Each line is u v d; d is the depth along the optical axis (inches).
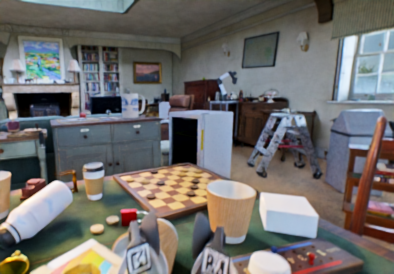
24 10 175.38
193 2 167.33
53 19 196.94
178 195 28.50
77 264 9.41
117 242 15.23
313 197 91.92
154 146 84.27
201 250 7.65
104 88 260.55
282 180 110.46
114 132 77.79
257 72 184.08
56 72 229.28
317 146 147.68
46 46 223.46
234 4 172.78
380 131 31.04
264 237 20.54
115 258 9.69
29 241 20.70
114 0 176.86
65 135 71.98
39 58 222.32
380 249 18.69
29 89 208.02
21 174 87.15
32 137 68.55
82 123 72.76
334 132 100.01
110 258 9.69
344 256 16.99
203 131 87.04
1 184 23.93
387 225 61.29
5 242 18.78
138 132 79.79
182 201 26.87
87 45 243.09
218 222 19.73
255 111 165.99
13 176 86.23
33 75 221.98
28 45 217.69
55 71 228.84
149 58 288.71
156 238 7.77
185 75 276.75
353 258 16.76
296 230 20.68
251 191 20.32
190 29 236.27
